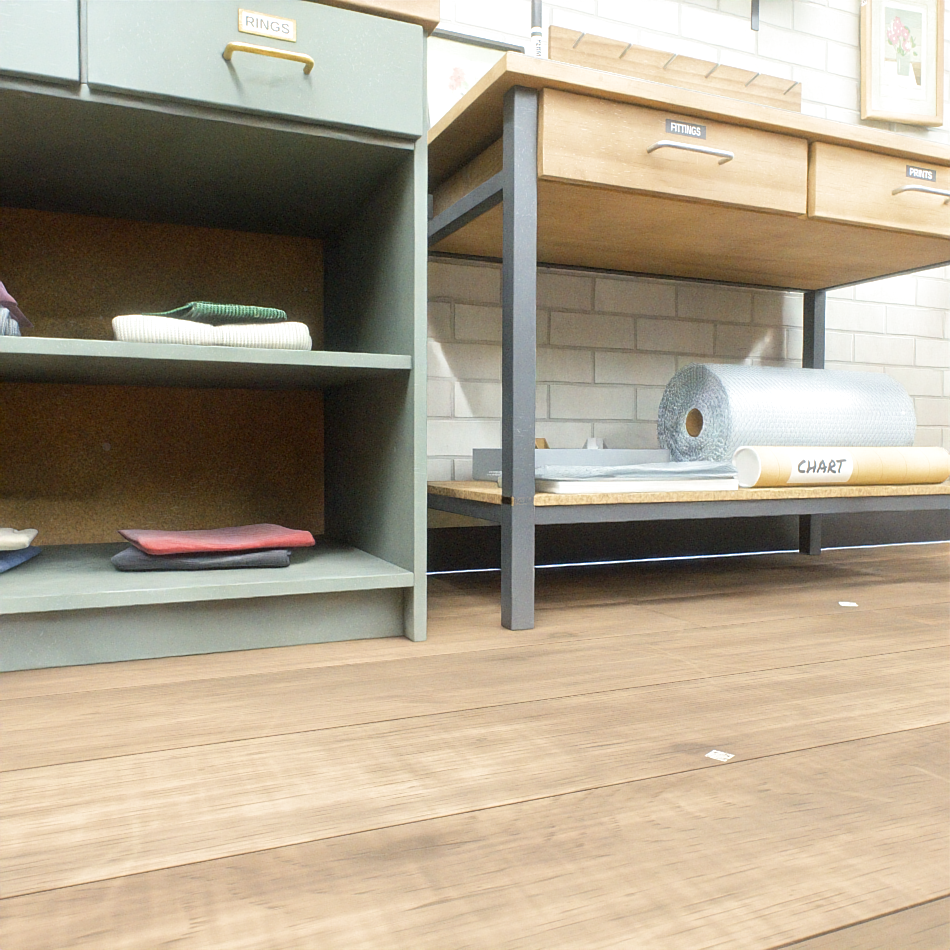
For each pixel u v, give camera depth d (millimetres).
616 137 1288
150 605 1089
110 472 1532
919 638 1225
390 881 538
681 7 2042
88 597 1018
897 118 2288
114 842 589
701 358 2103
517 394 1251
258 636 1146
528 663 1076
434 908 507
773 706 903
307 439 1674
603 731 822
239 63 1048
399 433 1239
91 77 983
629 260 1795
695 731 823
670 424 1783
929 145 1529
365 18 1110
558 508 1292
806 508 1494
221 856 571
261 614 1146
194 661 1081
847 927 490
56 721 845
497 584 1686
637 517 1351
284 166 1232
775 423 1639
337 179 1291
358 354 1152
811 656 1118
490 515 1339
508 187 1253
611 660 1093
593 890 528
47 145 1149
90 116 1046
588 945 470
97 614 1064
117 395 1532
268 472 1646
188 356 1064
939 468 1659
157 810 641
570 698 929
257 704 903
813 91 2218
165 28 1013
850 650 1151
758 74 2068
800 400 1667
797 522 2241
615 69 1958
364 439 1413
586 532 1980
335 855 572
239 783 693
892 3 2262
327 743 786
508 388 1261
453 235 1586
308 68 1066
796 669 1053
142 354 1042
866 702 918
